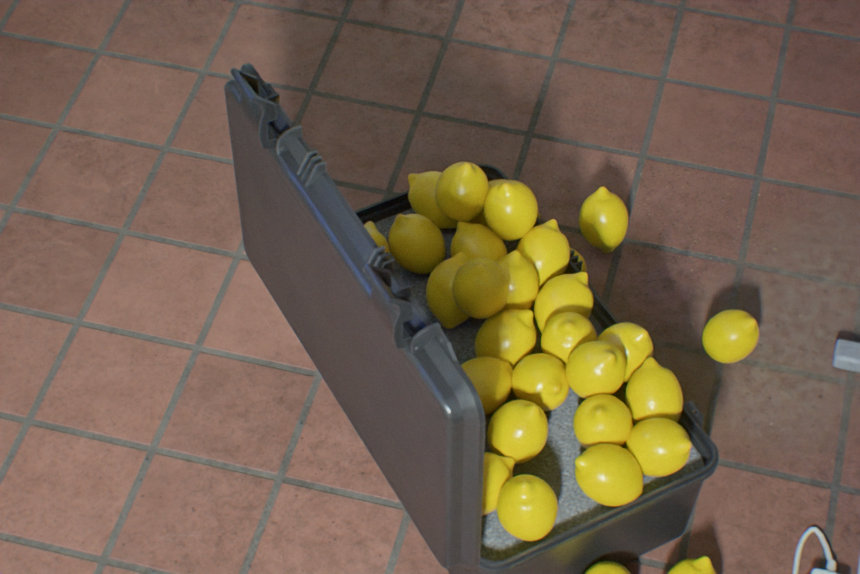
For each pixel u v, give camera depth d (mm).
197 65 2451
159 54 2464
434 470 1644
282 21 2510
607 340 1903
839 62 2468
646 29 2507
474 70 2450
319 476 2019
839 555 1959
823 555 1959
